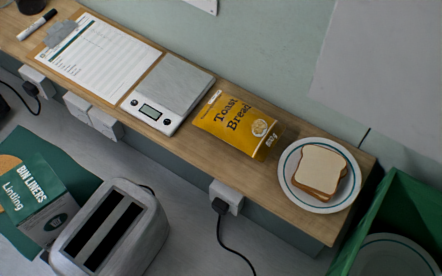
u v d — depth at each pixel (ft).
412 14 1.712
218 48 3.490
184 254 3.594
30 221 3.127
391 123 2.255
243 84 3.677
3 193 3.147
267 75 3.391
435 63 1.824
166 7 3.471
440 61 1.803
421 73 1.904
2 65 4.498
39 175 3.224
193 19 3.388
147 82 3.623
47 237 3.460
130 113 3.513
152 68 3.799
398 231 3.616
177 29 3.617
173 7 3.418
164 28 3.717
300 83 3.235
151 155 3.947
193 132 3.471
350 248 2.867
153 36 3.918
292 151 3.341
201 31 3.448
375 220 3.696
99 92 3.644
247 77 3.566
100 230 3.048
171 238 3.661
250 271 3.530
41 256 3.358
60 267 2.918
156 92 3.571
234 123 3.217
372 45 1.941
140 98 3.558
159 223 3.249
